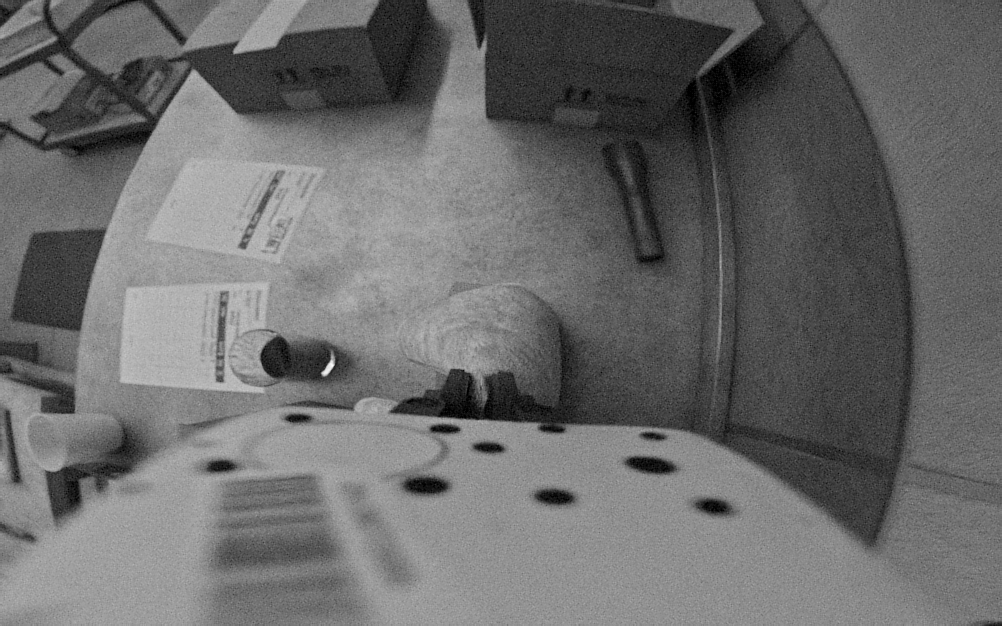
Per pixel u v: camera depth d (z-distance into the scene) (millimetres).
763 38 311
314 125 451
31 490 332
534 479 52
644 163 415
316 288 419
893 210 200
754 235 372
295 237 427
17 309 1214
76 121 1111
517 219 439
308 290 418
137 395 389
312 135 448
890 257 204
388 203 437
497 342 200
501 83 384
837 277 255
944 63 127
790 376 297
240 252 421
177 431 386
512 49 316
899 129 180
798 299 300
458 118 458
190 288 412
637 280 434
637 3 433
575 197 446
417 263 427
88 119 1126
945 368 156
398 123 454
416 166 445
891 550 148
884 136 195
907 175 182
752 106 358
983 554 92
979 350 136
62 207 1305
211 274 416
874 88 191
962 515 116
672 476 56
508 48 315
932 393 161
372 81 409
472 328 212
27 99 1413
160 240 419
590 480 52
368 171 442
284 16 305
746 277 384
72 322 1225
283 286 418
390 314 418
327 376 405
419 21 480
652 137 465
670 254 440
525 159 452
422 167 445
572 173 451
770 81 317
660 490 50
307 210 432
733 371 387
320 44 328
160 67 1148
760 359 344
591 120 446
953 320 154
